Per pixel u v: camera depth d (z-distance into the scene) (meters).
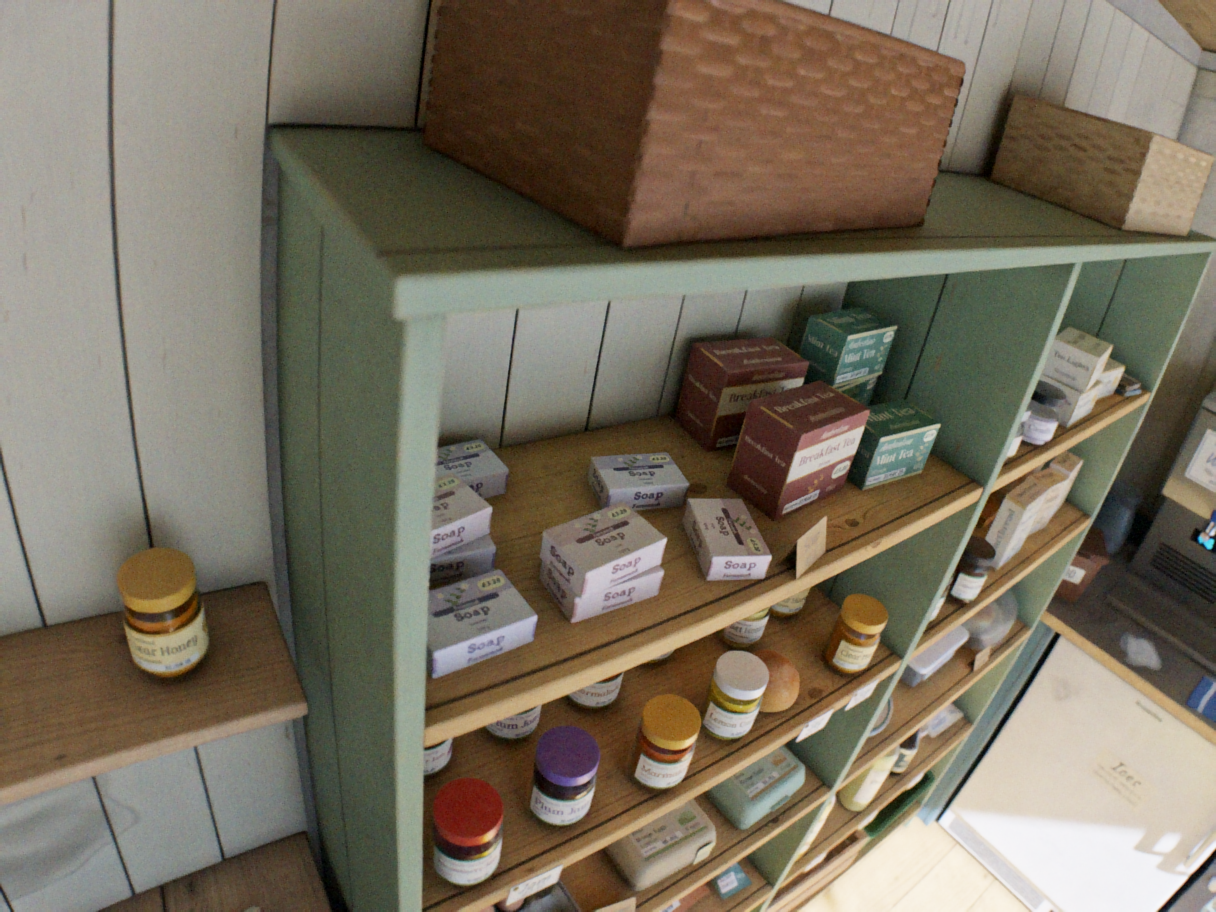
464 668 0.526
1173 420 1.894
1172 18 1.539
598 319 0.828
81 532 0.564
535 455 0.814
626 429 0.904
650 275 0.402
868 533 0.788
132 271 0.521
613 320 0.841
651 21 0.373
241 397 0.618
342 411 0.447
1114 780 1.521
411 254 0.343
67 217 0.476
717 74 0.405
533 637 0.564
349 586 0.488
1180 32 1.602
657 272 0.404
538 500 0.740
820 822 1.291
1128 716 1.500
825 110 0.485
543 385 0.819
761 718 0.900
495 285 0.347
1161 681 1.443
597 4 0.403
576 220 0.436
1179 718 1.377
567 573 0.589
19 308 0.476
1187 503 1.564
